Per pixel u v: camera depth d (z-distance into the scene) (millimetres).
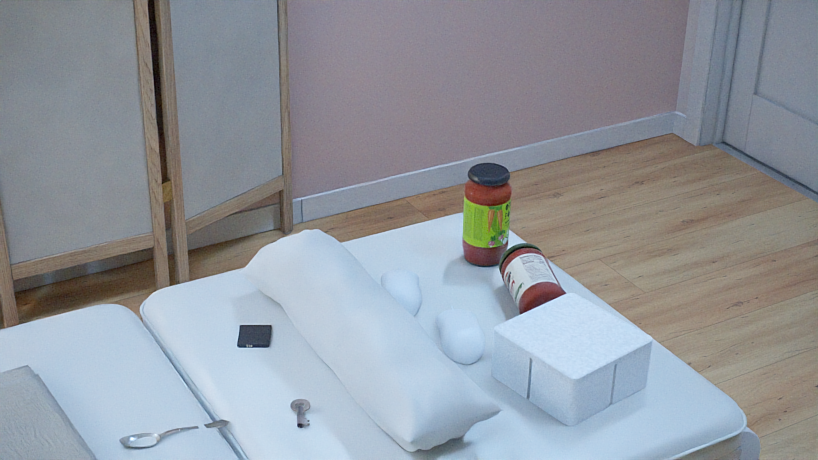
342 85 3366
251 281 1935
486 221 1996
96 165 2901
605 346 1713
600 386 1688
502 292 1978
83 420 1673
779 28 3688
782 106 3745
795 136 3710
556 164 3833
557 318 1772
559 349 1704
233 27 3021
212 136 3083
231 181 3187
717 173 3800
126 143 2916
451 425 1581
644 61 3873
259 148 3230
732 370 2896
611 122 3912
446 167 3647
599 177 3761
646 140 3999
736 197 3662
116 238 3007
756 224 3519
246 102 3138
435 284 1995
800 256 3365
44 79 2753
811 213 3583
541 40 3638
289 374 1775
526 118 3734
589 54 3751
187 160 3042
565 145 3842
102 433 1650
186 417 1688
